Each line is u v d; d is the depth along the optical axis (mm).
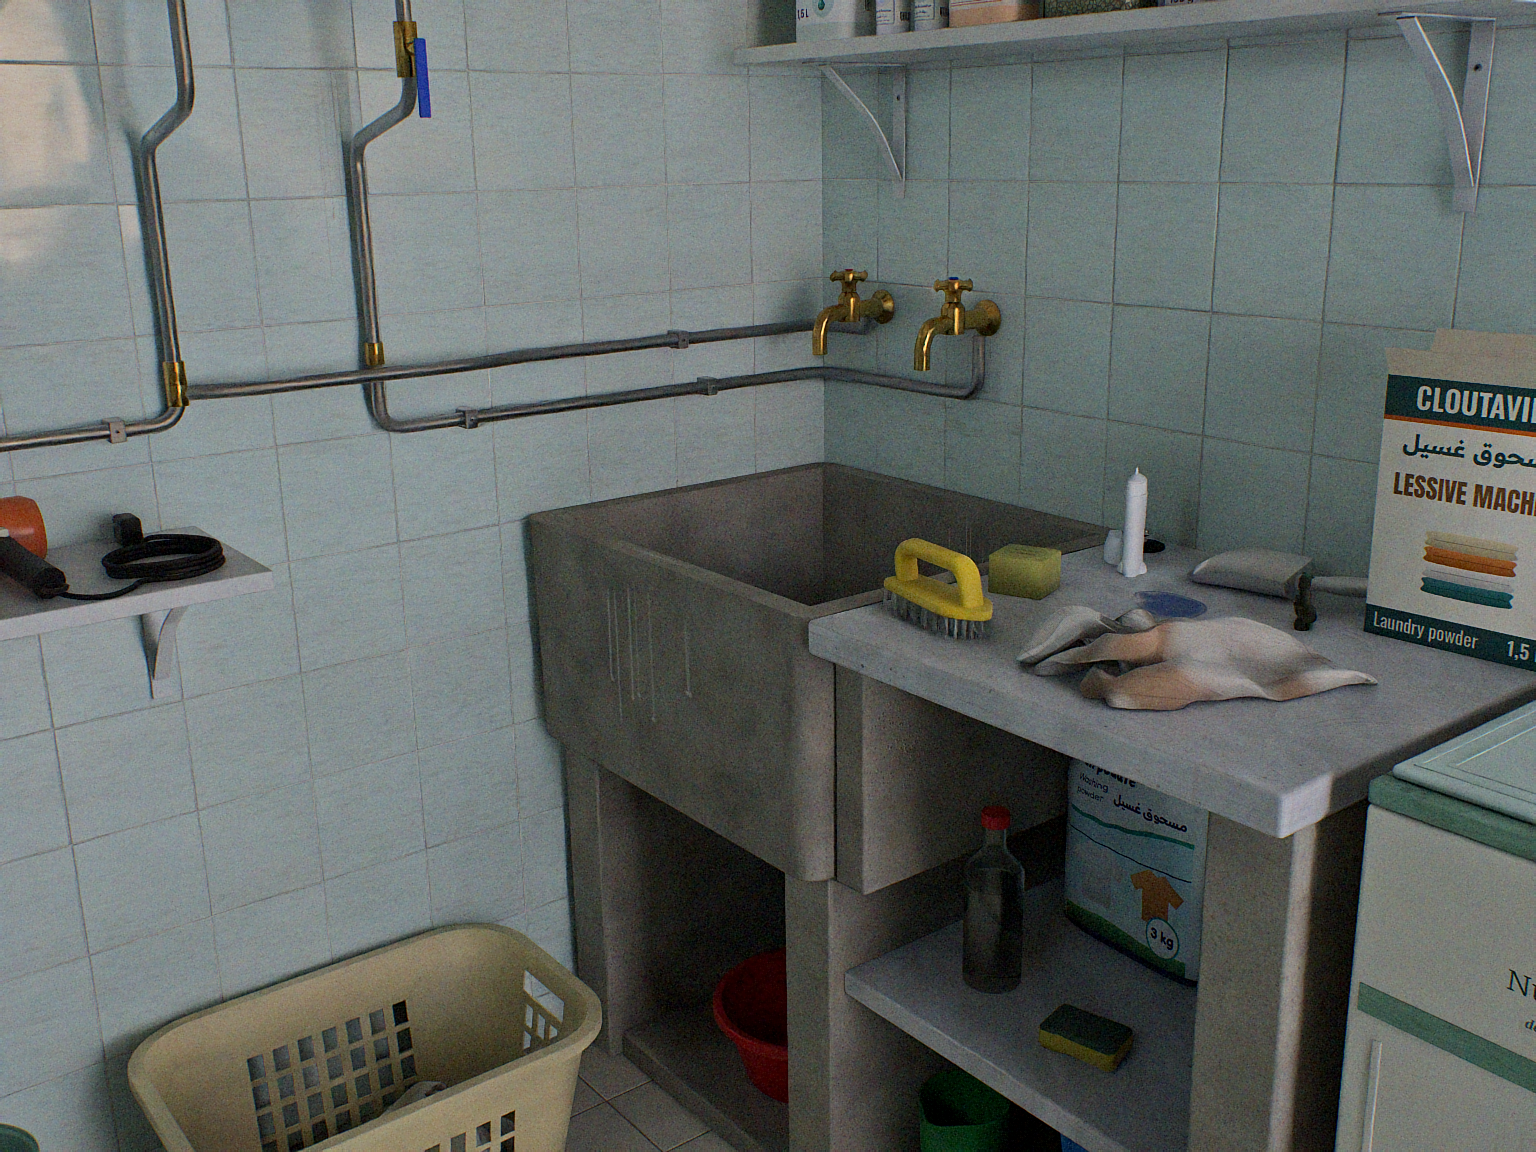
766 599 1712
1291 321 1736
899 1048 1900
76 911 1864
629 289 2168
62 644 1788
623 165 2120
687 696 1865
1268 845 1251
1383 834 1182
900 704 1685
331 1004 2056
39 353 1707
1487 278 1548
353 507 1977
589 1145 2108
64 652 1791
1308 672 1388
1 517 1622
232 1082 1980
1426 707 1357
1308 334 1722
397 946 2115
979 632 1562
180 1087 1927
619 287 2157
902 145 2177
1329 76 1646
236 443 1865
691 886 2334
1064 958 1825
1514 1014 1122
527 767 2230
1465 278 1566
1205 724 1326
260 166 1814
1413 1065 1199
